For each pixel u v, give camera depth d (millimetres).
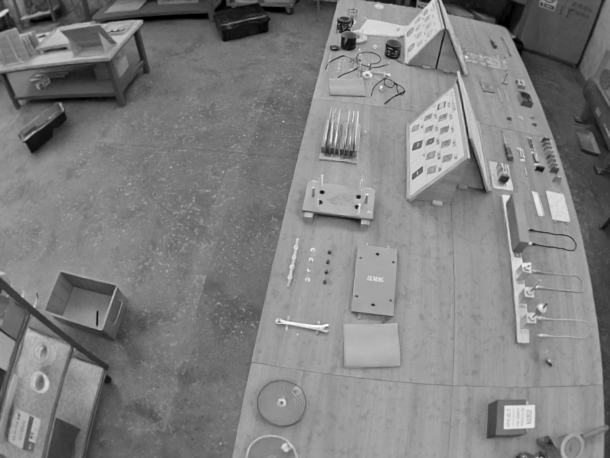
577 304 1366
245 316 2189
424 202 1634
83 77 3267
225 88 3320
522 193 1679
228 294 2261
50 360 1472
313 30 3917
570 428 1088
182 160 2836
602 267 2371
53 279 2259
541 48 3830
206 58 3609
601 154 3038
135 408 1854
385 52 2228
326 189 1600
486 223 1581
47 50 2923
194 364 2020
